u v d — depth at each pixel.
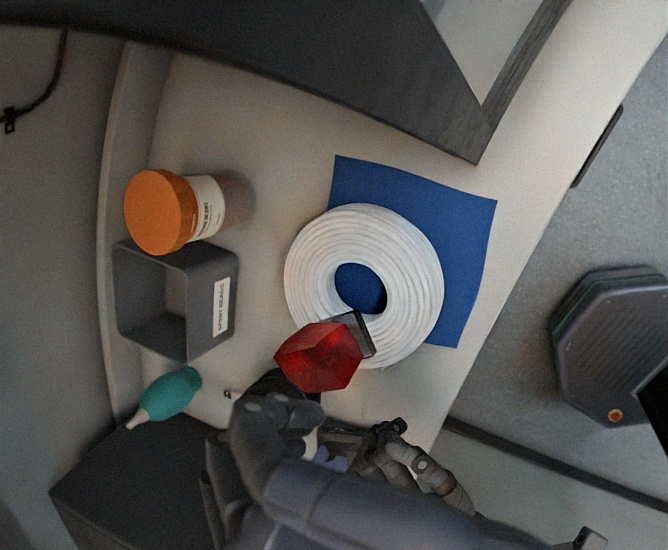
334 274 0.346
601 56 0.270
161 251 0.228
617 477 1.693
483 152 0.302
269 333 0.399
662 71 0.839
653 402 1.033
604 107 0.297
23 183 0.135
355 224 0.295
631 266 1.167
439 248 0.364
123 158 0.227
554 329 1.110
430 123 0.142
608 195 1.041
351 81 0.071
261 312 0.383
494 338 1.285
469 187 0.333
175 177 0.207
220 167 0.288
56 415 0.273
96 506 0.279
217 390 0.436
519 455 1.490
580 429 1.526
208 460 0.106
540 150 0.317
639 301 0.984
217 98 0.247
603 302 0.981
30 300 0.194
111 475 0.315
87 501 0.273
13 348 0.187
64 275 0.232
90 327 0.299
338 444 0.445
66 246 0.220
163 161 0.268
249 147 0.283
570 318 1.042
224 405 0.450
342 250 0.307
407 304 0.340
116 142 0.207
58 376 0.265
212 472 0.100
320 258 0.306
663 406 0.985
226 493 0.092
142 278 0.298
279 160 0.296
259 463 0.087
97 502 0.282
